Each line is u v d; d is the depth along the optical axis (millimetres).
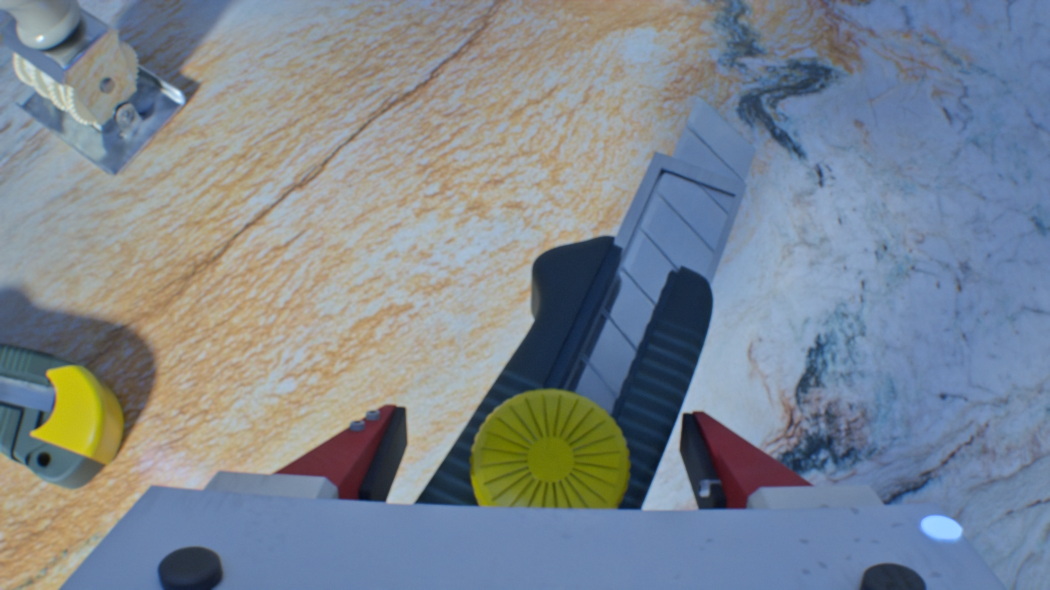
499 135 332
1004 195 353
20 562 242
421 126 330
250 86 330
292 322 290
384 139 325
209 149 315
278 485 95
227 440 270
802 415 297
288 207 309
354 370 286
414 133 328
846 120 358
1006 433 303
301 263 300
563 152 332
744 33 372
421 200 316
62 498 254
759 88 358
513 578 67
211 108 323
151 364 277
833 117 357
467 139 330
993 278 333
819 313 315
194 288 291
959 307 324
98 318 282
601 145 335
